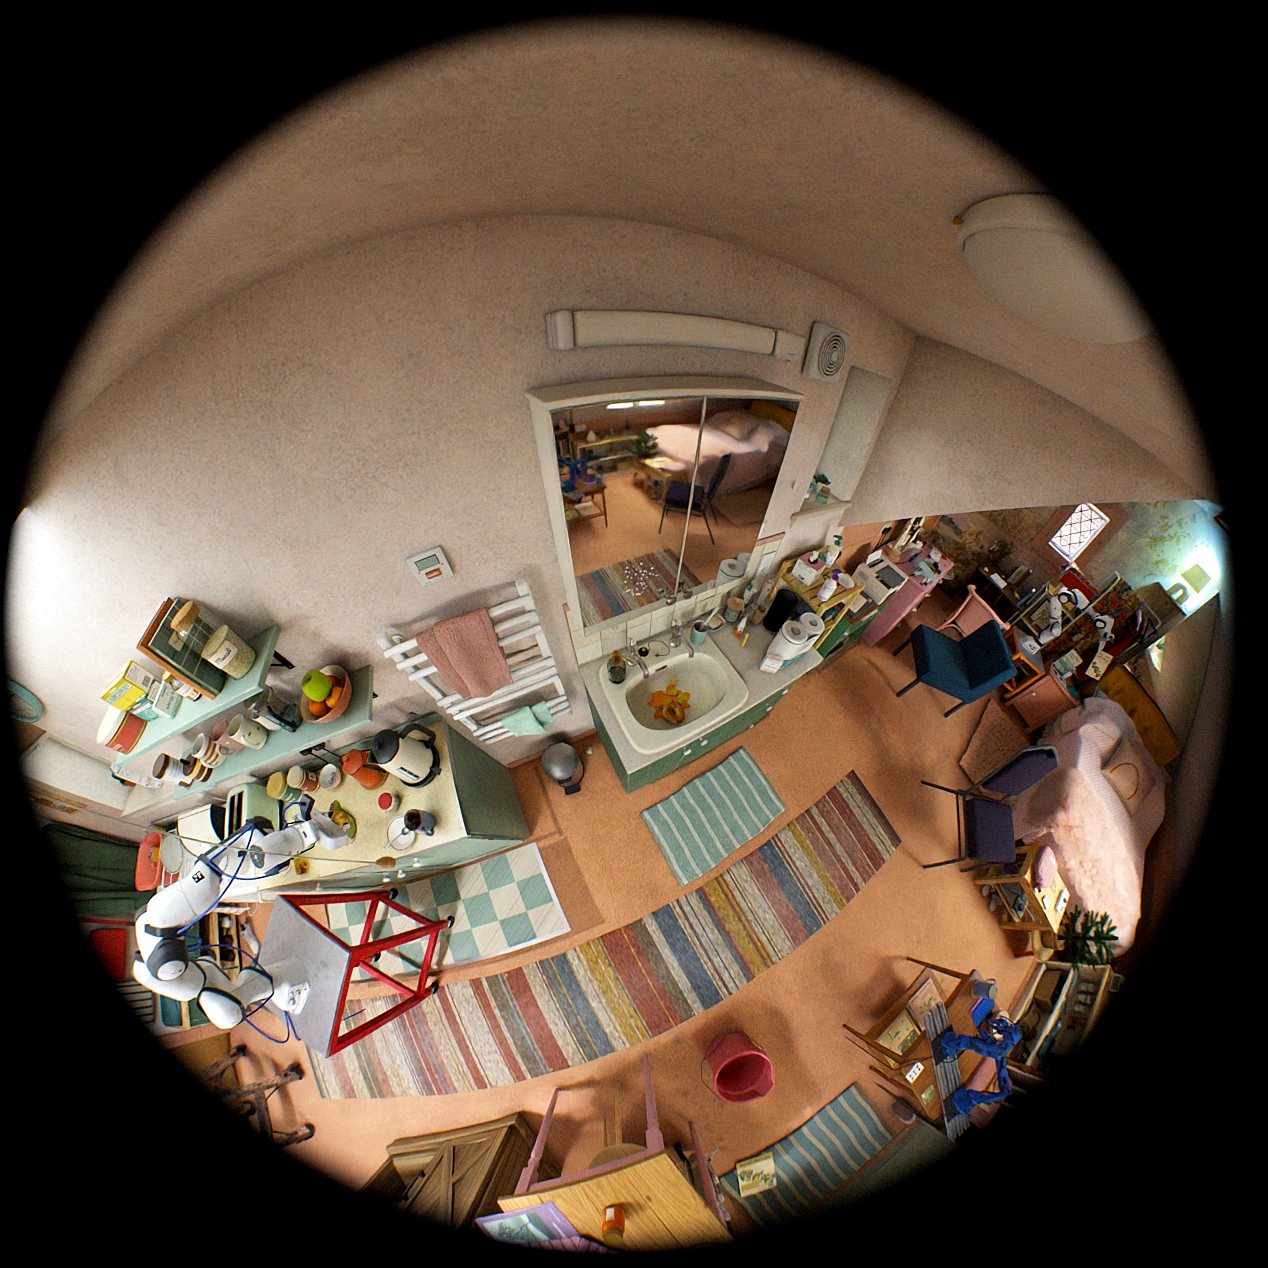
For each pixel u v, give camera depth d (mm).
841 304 514
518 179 151
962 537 2395
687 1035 861
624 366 526
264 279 136
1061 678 1303
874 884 1246
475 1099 551
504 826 1255
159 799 478
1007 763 946
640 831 1594
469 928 1207
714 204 216
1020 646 1604
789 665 1268
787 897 1293
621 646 1321
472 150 88
